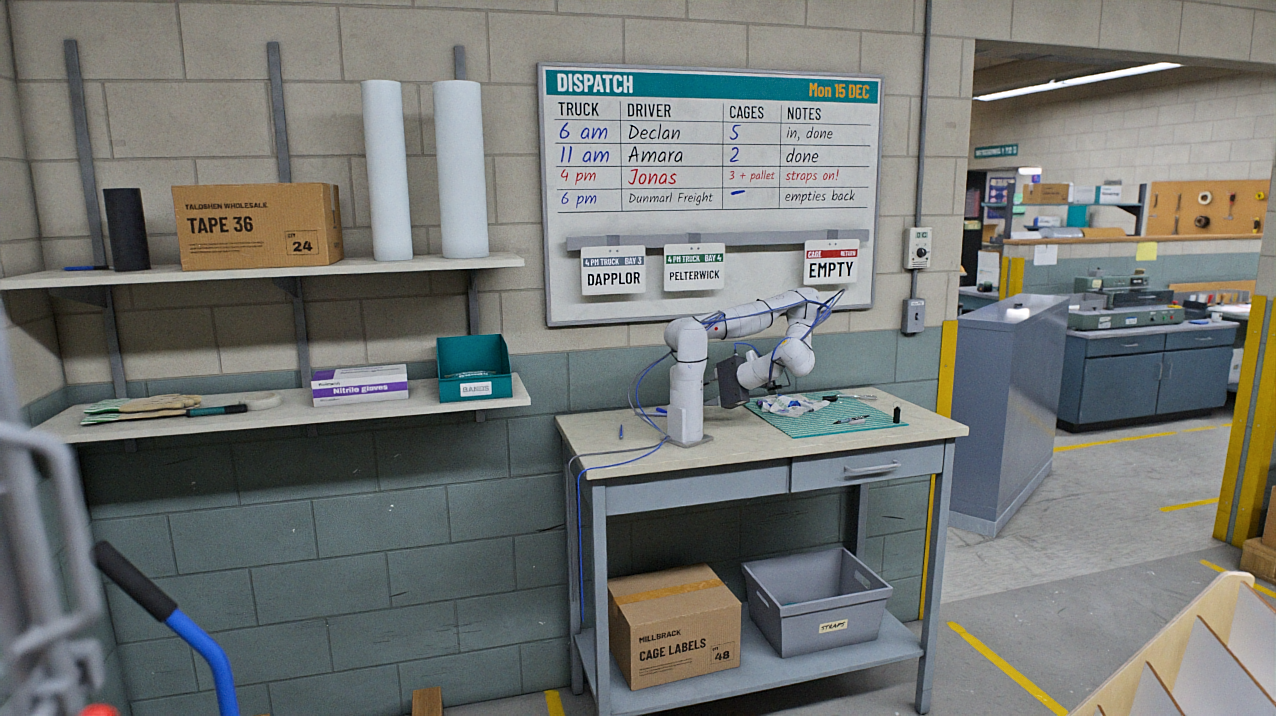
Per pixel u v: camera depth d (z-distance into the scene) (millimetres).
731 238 2256
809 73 2262
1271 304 3135
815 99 2288
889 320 2543
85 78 1787
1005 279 5477
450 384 1877
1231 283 5928
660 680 2135
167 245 1913
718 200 2271
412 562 2264
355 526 2195
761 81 2231
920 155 2433
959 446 3583
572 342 2259
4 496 435
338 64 1936
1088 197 5767
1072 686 2424
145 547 2047
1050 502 3926
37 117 1776
